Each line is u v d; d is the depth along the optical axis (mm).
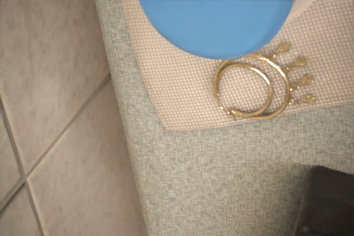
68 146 389
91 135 414
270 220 337
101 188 427
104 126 429
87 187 411
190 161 334
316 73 290
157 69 312
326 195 294
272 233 341
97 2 312
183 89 314
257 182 328
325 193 295
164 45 305
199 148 329
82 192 405
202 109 316
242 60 298
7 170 335
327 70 288
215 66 303
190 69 308
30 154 353
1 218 331
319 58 287
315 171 309
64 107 384
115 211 446
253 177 328
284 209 332
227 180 333
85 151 407
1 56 328
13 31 337
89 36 409
